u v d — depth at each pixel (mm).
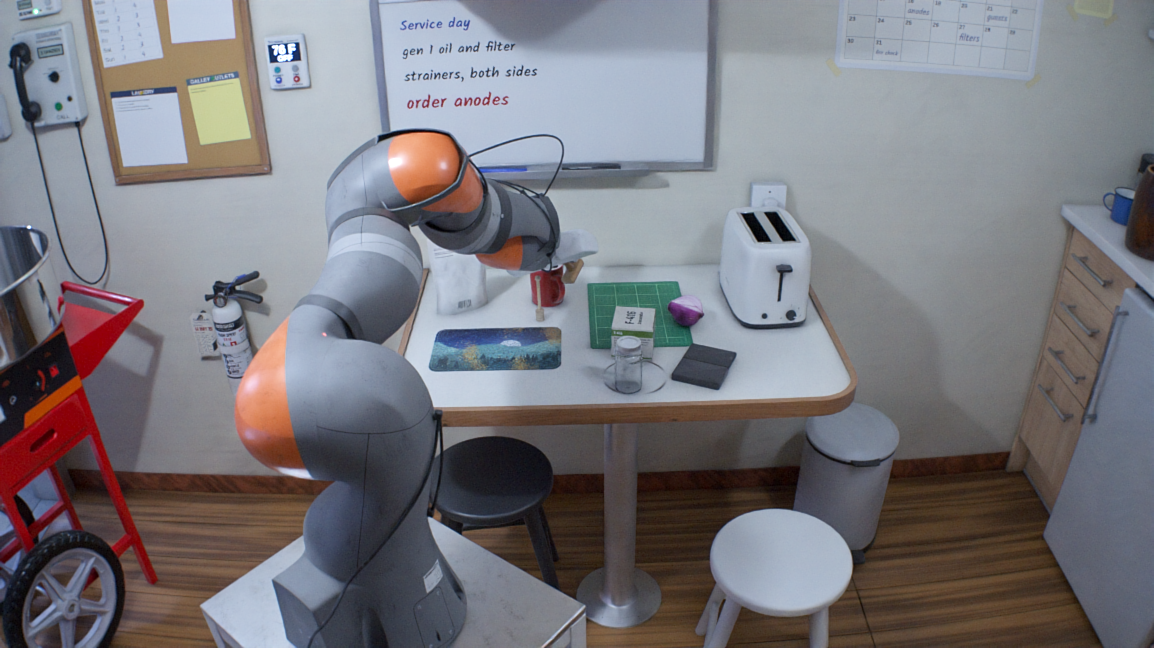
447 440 2455
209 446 2465
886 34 1899
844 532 2209
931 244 2169
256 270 2182
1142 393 1749
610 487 1965
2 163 2006
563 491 2542
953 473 2546
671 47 1908
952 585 2144
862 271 2206
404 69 1924
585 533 2398
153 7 1820
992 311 2271
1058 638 1935
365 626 1086
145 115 1951
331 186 1285
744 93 1975
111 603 1977
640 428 2441
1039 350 2338
